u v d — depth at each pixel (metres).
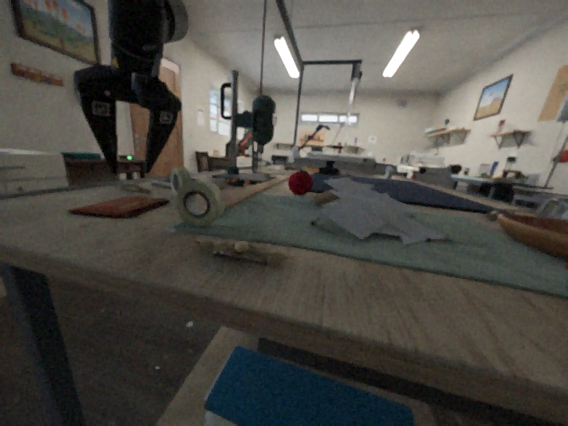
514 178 2.133
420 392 0.206
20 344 1.026
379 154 5.425
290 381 0.657
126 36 0.246
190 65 3.244
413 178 1.362
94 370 0.937
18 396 0.823
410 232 0.286
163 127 0.365
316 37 3.059
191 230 0.247
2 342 1.029
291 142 5.915
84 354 1.003
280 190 0.573
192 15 2.776
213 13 2.701
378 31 2.804
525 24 2.453
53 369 0.339
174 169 0.390
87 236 0.213
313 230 0.280
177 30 0.296
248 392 0.622
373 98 5.145
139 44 0.254
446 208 0.498
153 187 0.480
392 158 5.372
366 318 0.132
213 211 0.251
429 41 2.938
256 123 0.636
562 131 2.058
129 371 0.944
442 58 3.370
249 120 0.698
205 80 3.646
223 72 4.144
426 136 4.604
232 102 0.706
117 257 0.179
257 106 0.663
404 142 5.215
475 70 3.572
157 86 0.253
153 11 0.242
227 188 0.540
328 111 5.473
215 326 1.219
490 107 3.087
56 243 0.194
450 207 0.494
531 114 2.419
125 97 0.297
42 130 1.726
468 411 0.198
